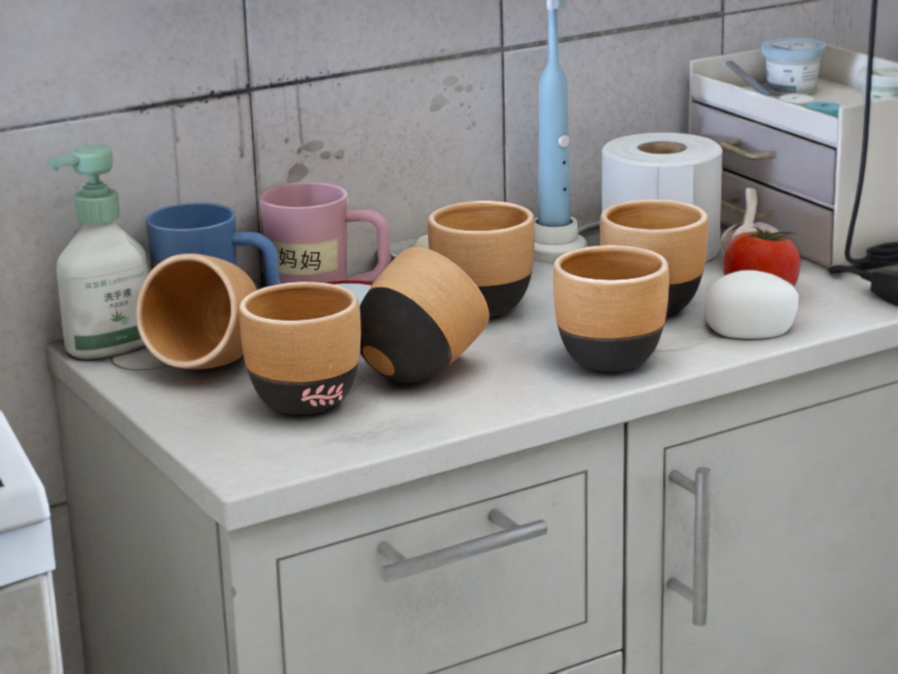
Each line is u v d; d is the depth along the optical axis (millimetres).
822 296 1664
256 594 1371
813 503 1637
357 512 1394
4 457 985
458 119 1753
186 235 1557
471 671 1496
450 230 1588
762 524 1613
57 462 1650
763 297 1561
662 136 1788
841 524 1663
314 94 1669
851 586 1693
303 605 1395
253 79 1635
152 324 1529
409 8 1692
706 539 1522
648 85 1852
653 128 1871
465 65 1739
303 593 1392
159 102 1598
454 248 1590
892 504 1689
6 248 1567
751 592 1631
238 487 1338
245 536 1351
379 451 1388
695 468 1554
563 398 1470
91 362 1564
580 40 1796
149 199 1619
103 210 1536
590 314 1473
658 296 1480
